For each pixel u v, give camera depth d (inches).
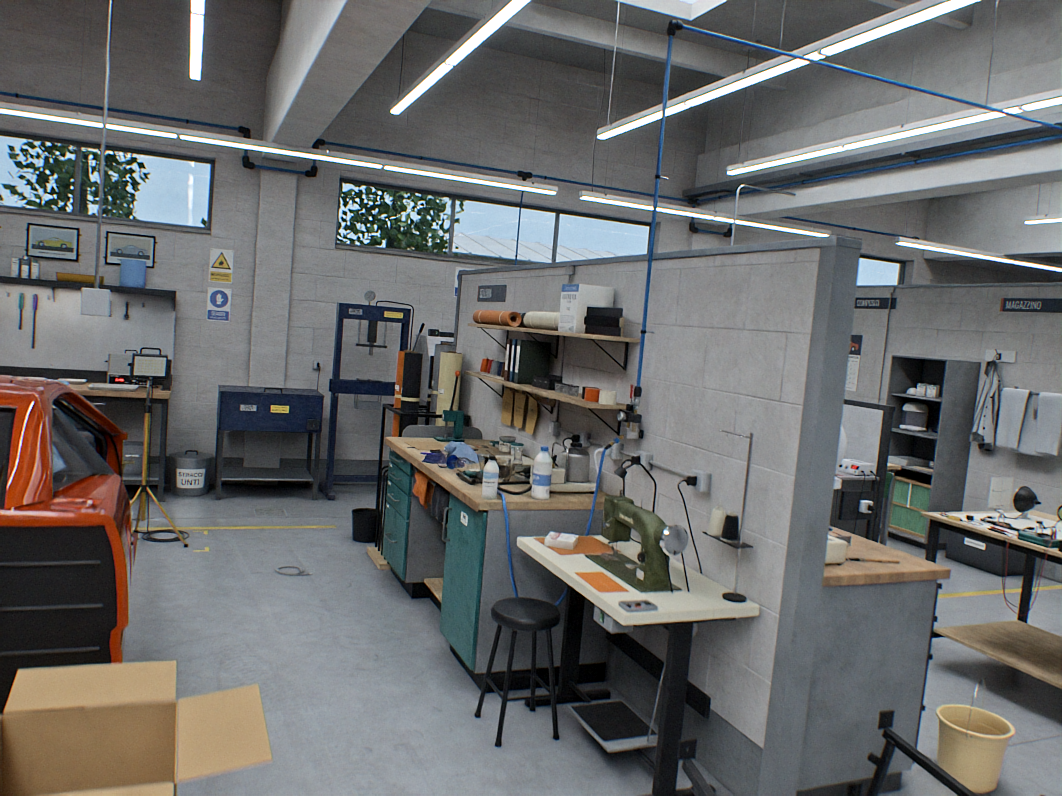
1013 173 223.31
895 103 262.80
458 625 157.00
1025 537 158.75
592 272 175.43
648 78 346.26
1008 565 265.81
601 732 128.06
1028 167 219.25
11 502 98.50
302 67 192.57
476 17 271.30
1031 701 166.96
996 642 175.50
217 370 299.51
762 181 316.60
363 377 320.07
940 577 126.06
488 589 149.03
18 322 270.70
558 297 190.90
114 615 102.94
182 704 83.04
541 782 122.79
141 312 284.60
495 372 210.91
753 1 258.30
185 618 173.59
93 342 279.88
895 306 331.74
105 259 281.10
